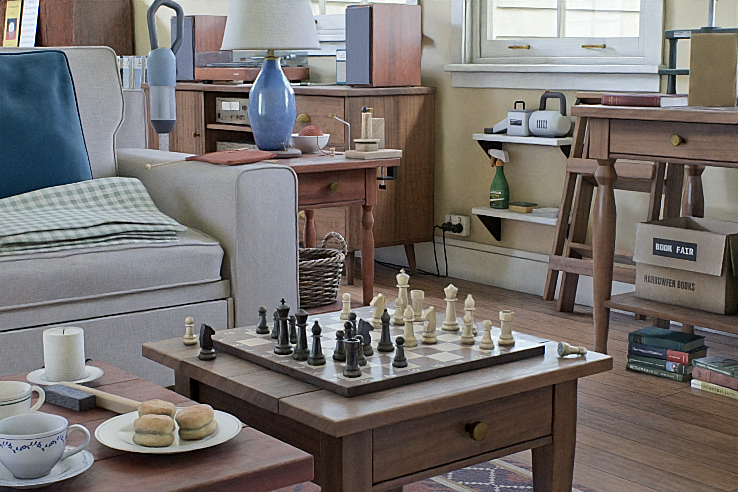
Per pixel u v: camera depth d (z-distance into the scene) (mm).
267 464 1462
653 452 2714
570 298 4175
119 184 3095
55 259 2756
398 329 2037
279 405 1682
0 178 3062
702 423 2927
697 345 3349
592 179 4082
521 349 1895
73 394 1698
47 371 1804
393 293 4555
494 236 4638
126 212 3007
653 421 2945
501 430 1836
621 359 3549
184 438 1529
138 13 6859
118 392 1780
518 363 1871
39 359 2765
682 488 2487
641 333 3411
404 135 4722
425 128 4785
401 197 4753
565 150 4201
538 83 4397
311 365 1801
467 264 4805
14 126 3102
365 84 4681
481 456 1817
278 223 3123
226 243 3083
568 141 4205
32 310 2753
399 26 4663
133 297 2909
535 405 1876
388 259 5211
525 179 4519
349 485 1656
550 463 1924
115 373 1887
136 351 2919
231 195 3042
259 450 1514
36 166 3117
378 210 4688
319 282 3567
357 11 4662
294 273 3175
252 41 3419
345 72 5032
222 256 3048
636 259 3425
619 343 3747
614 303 3392
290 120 3550
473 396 1728
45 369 1810
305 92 4726
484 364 1844
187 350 1962
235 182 3024
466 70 4655
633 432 2859
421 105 4758
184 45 5772
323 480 1684
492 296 4491
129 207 3038
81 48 3477
